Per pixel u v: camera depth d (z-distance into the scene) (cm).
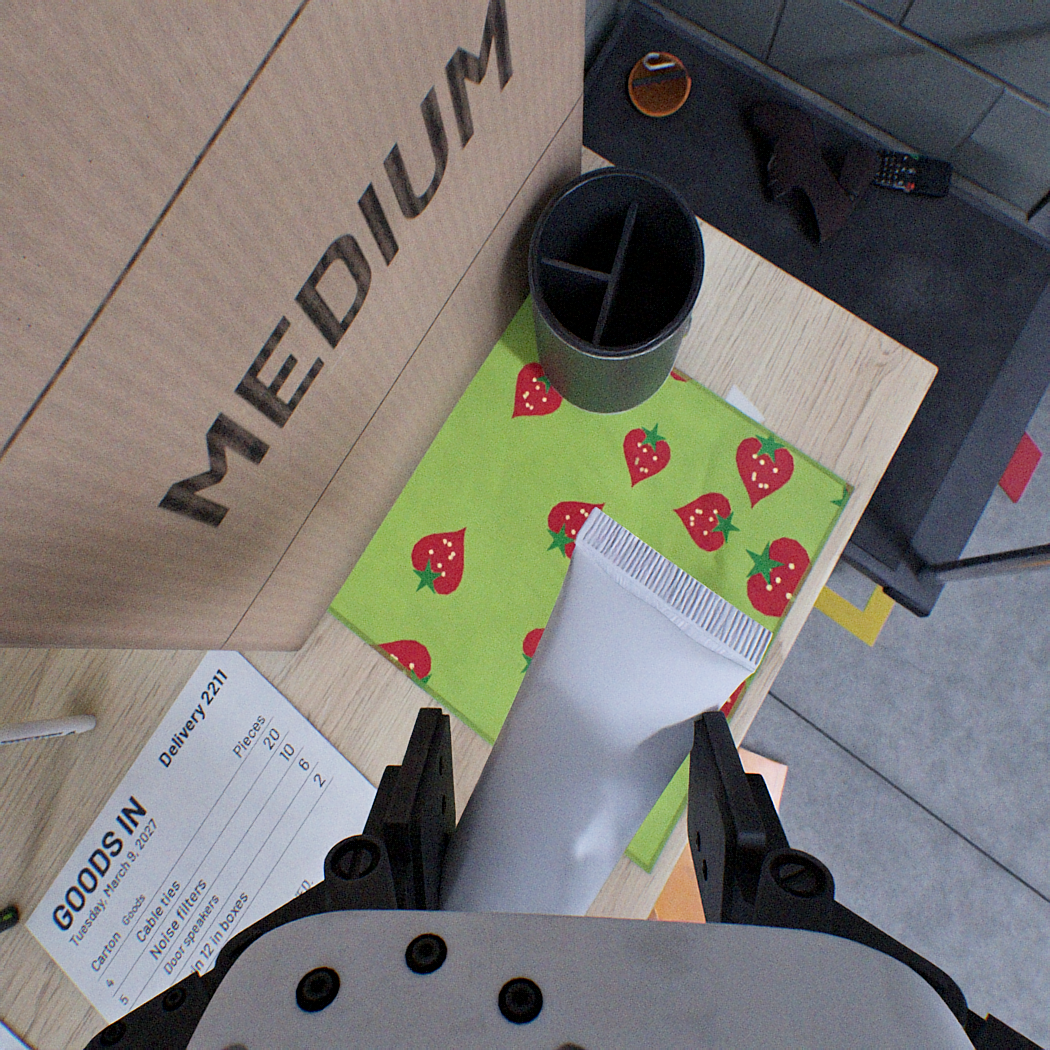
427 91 27.3
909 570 112.4
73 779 49.6
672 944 9.5
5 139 15.1
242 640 39.6
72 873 48.6
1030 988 120.2
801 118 115.4
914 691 128.1
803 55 139.5
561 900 15.3
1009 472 118.3
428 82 27.0
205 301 22.8
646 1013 8.6
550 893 15.2
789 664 131.0
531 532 48.2
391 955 9.5
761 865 13.1
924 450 114.2
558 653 16.6
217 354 24.7
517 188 39.1
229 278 23.2
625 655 16.3
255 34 19.1
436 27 25.7
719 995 8.8
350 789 47.3
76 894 48.3
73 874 48.5
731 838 13.2
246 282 24.0
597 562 17.6
